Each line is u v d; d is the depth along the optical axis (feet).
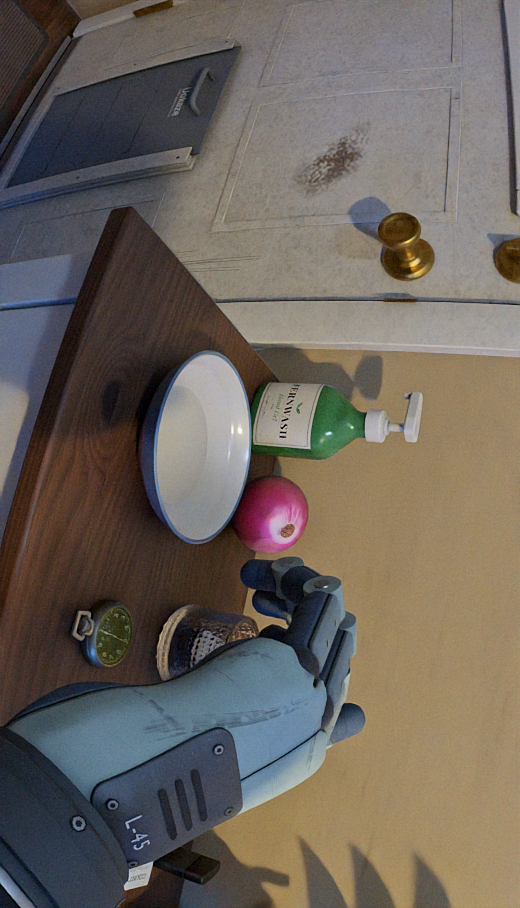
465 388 2.199
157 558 1.696
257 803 0.545
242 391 1.824
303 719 0.553
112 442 1.484
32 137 3.837
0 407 1.516
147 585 1.660
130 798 0.440
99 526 1.462
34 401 1.473
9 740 0.430
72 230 3.327
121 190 3.285
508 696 1.813
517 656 1.845
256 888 1.873
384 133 2.732
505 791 1.710
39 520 1.277
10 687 1.208
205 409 1.817
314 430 2.000
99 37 4.197
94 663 1.425
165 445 1.655
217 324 1.884
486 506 2.041
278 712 0.528
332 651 0.660
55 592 1.333
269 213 2.811
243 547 2.169
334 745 1.966
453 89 2.671
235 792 0.513
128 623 1.528
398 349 2.331
